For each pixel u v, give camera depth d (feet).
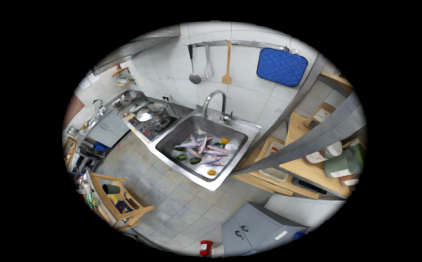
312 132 0.369
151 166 4.353
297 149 0.464
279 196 2.846
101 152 4.195
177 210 3.041
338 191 0.414
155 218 2.569
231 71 1.231
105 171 3.785
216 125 2.584
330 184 0.529
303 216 1.001
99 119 3.077
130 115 3.480
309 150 0.402
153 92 3.252
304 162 0.766
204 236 2.093
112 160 4.356
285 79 0.820
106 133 3.903
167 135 2.297
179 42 0.793
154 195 3.415
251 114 1.979
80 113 2.141
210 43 0.728
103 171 3.751
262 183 2.434
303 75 0.657
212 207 3.221
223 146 2.821
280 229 0.714
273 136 2.147
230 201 3.392
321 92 0.673
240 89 1.528
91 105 2.700
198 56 1.108
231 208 3.166
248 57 0.836
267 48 0.507
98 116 2.960
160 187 3.714
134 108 2.512
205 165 2.629
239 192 3.644
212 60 1.126
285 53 0.457
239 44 0.637
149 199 3.241
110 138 4.335
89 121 3.078
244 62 0.956
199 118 2.719
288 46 0.361
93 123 2.947
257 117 1.958
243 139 2.446
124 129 5.137
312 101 0.900
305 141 0.406
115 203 2.131
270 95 1.315
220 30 0.428
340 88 0.365
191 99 2.570
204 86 1.869
